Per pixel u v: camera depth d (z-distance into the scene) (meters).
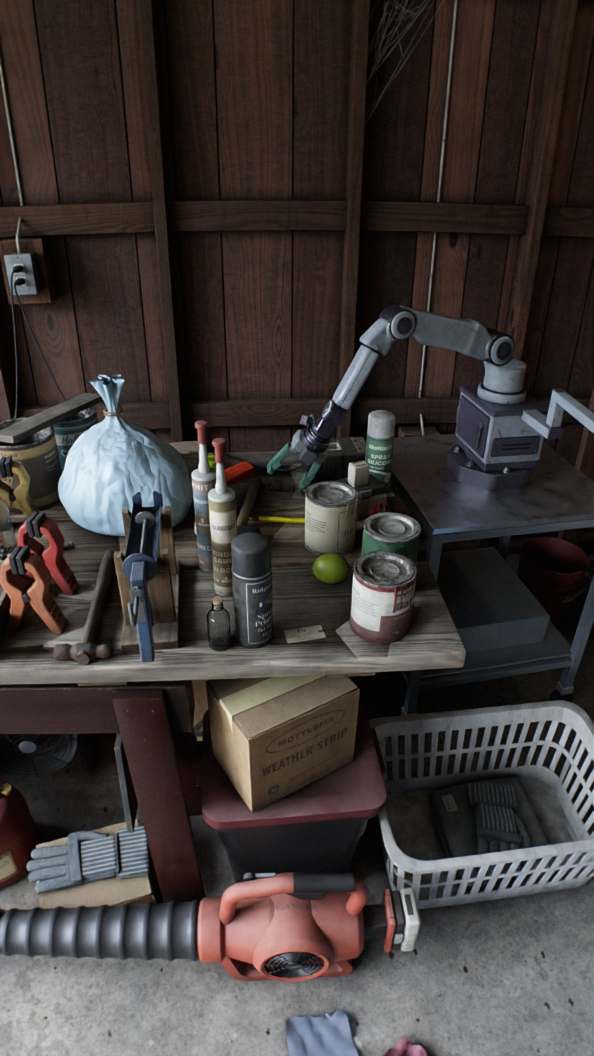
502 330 2.286
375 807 1.221
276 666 1.098
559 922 1.376
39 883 1.319
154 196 1.904
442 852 1.528
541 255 2.154
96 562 1.344
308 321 2.227
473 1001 1.240
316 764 1.246
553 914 1.392
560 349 2.335
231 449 2.463
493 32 1.802
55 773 1.727
